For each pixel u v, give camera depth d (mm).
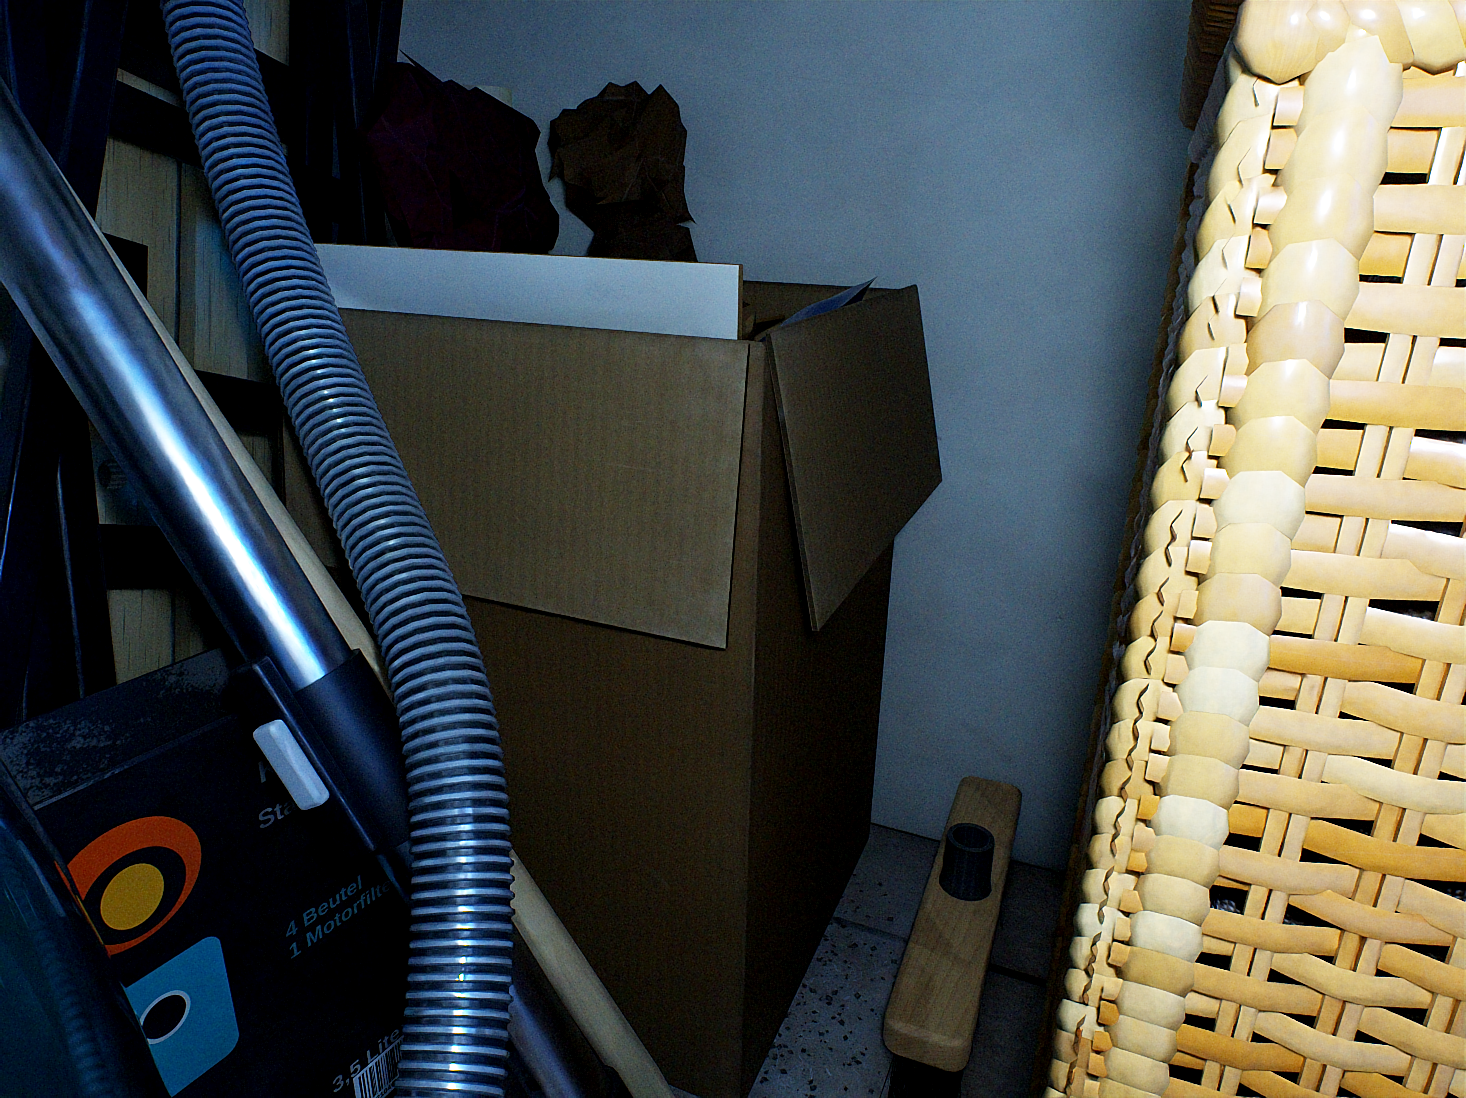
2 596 484
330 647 407
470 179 599
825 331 507
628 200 692
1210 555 168
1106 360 689
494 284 490
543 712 562
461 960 364
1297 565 164
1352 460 159
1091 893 206
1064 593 753
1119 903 202
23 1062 225
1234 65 154
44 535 502
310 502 559
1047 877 823
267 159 506
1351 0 135
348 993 548
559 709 557
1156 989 195
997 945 746
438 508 524
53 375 507
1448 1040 179
